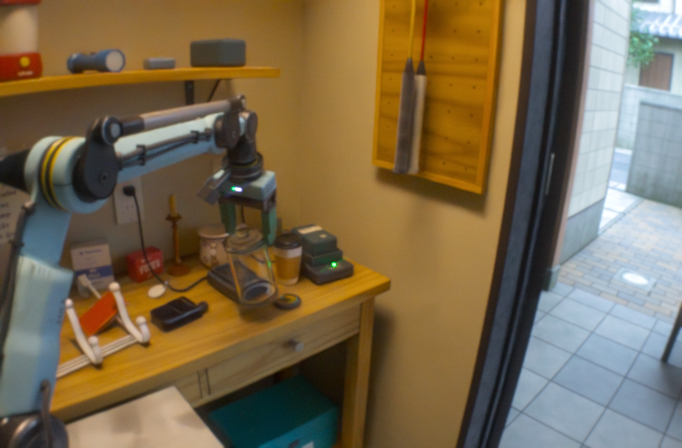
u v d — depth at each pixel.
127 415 0.644
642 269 3.179
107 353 0.730
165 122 0.431
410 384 1.171
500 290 0.917
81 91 0.874
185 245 1.153
